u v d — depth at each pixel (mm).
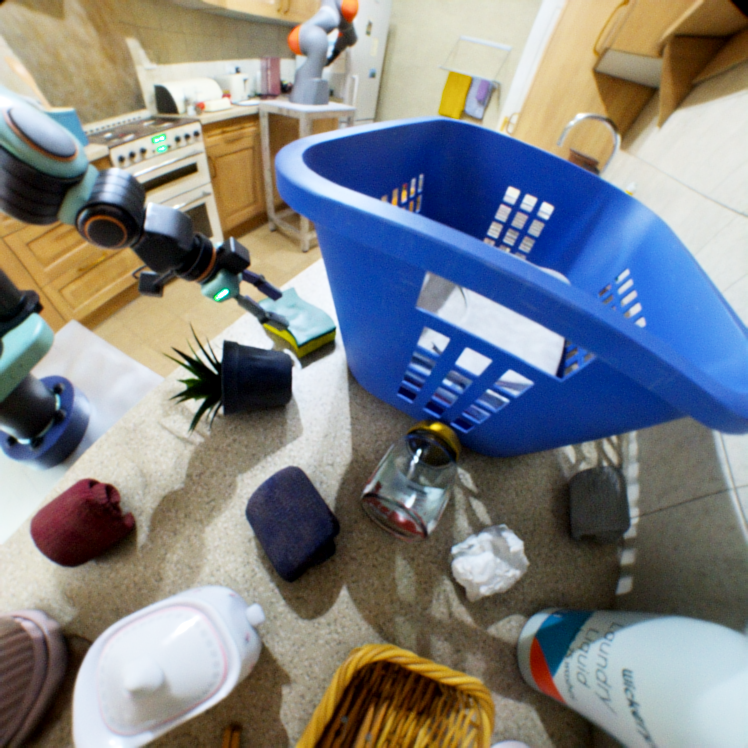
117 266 1340
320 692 186
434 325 193
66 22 866
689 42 540
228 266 250
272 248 2057
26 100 813
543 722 176
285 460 296
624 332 106
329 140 205
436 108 2435
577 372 155
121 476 259
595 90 951
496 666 207
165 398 316
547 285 115
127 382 465
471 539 263
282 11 1286
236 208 1849
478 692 149
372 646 166
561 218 429
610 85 909
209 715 161
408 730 169
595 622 163
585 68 914
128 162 1056
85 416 404
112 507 214
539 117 1180
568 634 173
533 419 215
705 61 545
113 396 446
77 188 129
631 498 309
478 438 294
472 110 2229
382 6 1533
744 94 394
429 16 1793
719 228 315
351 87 1922
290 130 1812
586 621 171
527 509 296
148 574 216
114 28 962
